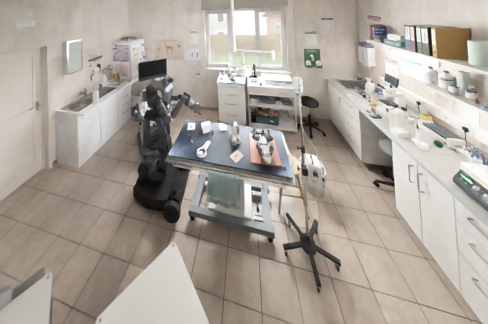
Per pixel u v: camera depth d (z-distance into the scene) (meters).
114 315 0.816
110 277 1.470
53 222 1.875
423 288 1.348
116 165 2.540
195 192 2.026
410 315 1.235
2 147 2.139
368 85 2.661
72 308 1.323
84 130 2.632
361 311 1.259
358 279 1.405
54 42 2.675
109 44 3.726
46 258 1.600
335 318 1.235
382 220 1.777
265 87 3.093
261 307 1.294
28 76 2.433
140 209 1.964
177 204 1.851
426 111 2.006
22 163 2.327
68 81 2.847
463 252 1.228
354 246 1.596
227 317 1.257
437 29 1.657
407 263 1.480
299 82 1.598
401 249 1.564
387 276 1.414
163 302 0.846
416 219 1.576
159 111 1.874
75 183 2.296
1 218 1.932
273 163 1.629
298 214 1.856
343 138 2.871
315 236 1.675
